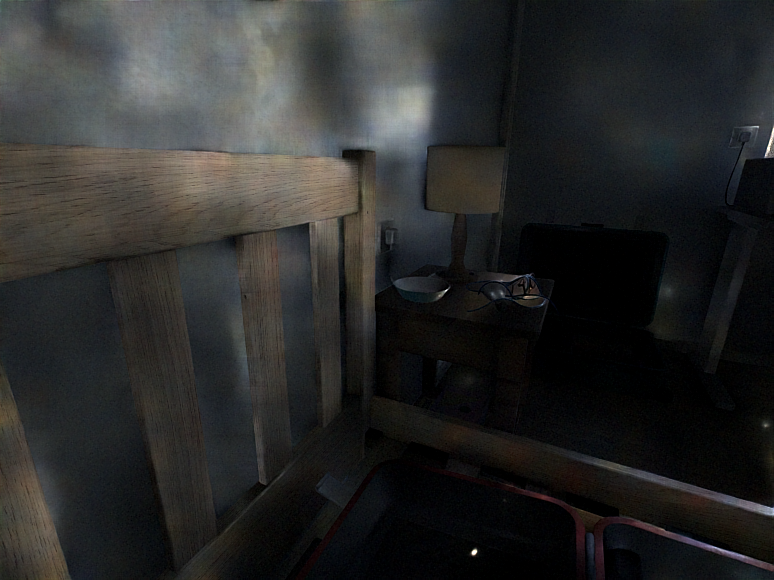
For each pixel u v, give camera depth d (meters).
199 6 0.484
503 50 1.940
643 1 1.743
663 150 1.853
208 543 0.560
